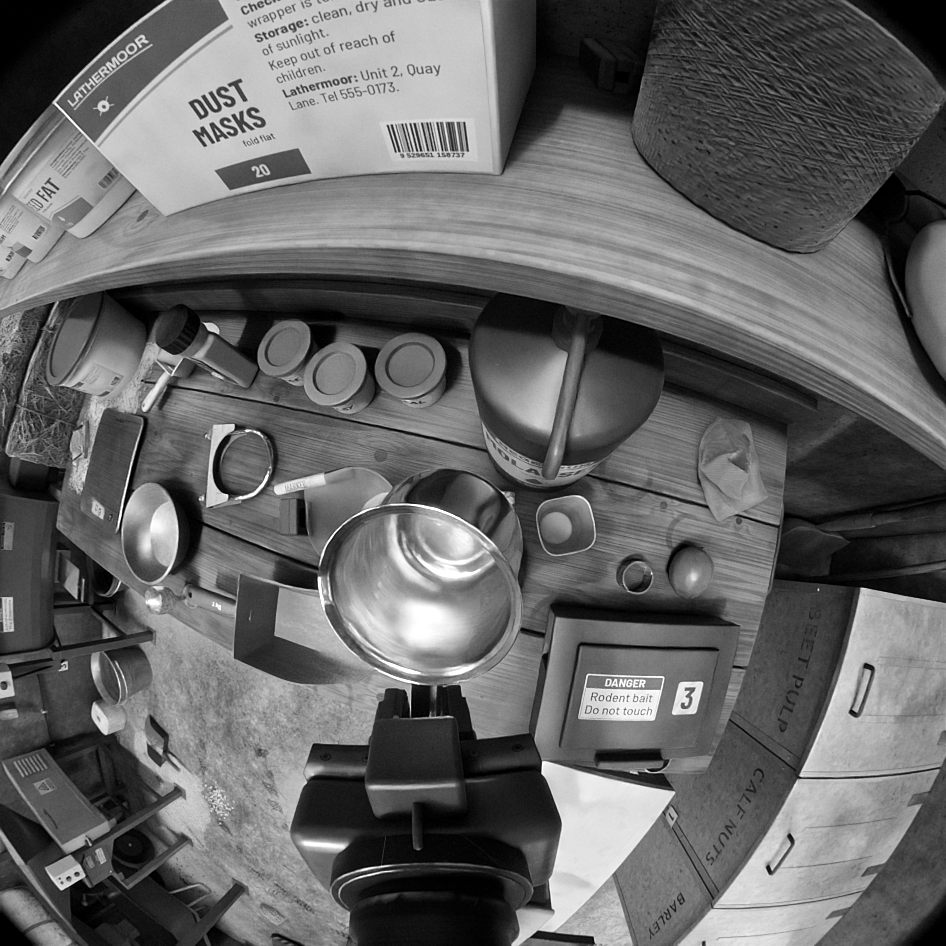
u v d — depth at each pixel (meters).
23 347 0.443
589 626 0.427
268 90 0.077
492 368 0.276
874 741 0.431
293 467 0.569
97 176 0.117
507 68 0.083
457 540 0.245
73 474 0.626
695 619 0.452
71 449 0.607
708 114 0.074
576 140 0.125
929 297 0.073
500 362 0.274
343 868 0.076
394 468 0.556
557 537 0.522
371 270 0.140
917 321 0.088
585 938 0.328
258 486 0.571
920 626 0.447
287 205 0.131
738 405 0.524
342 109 0.091
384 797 0.096
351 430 0.569
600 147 0.123
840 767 0.455
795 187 0.076
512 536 0.189
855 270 0.107
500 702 0.499
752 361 0.125
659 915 0.608
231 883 1.202
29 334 0.450
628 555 0.513
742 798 0.653
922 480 0.462
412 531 0.248
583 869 0.491
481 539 0.149
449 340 0.576
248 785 1.307
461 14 0.052
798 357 0.109
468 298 0.497
